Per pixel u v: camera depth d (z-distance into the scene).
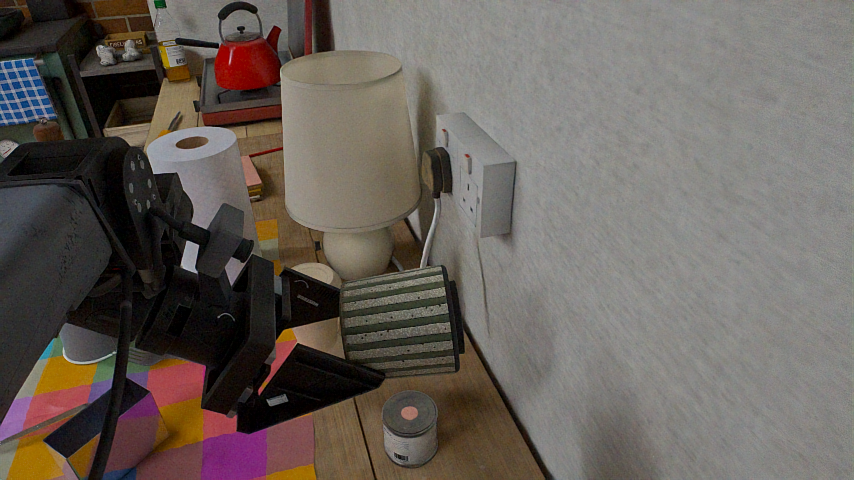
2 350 0.205
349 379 0.392
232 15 1.985
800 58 0.245
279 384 0.382
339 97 0.678
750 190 0.285
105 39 2.176
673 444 0.387
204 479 0.591
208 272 0.352
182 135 0.813
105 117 2.358
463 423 0.658
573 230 0.469
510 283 0.627
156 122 1.636
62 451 0.571
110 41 2.169
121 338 0.277
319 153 0.715
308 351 0.371
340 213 0.750
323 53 0.799
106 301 0.337
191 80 1.974
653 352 0.391
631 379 0.424
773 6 0.253
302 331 0.620
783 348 0.282
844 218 0.239
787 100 0.255
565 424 0.553
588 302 0.467
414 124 0.900
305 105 0.691
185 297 0.361
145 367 0.736
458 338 0.408
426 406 0.611
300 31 1.609
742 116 0.281
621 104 0.375
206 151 0.763
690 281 0.341
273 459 0.617
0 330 0.205
